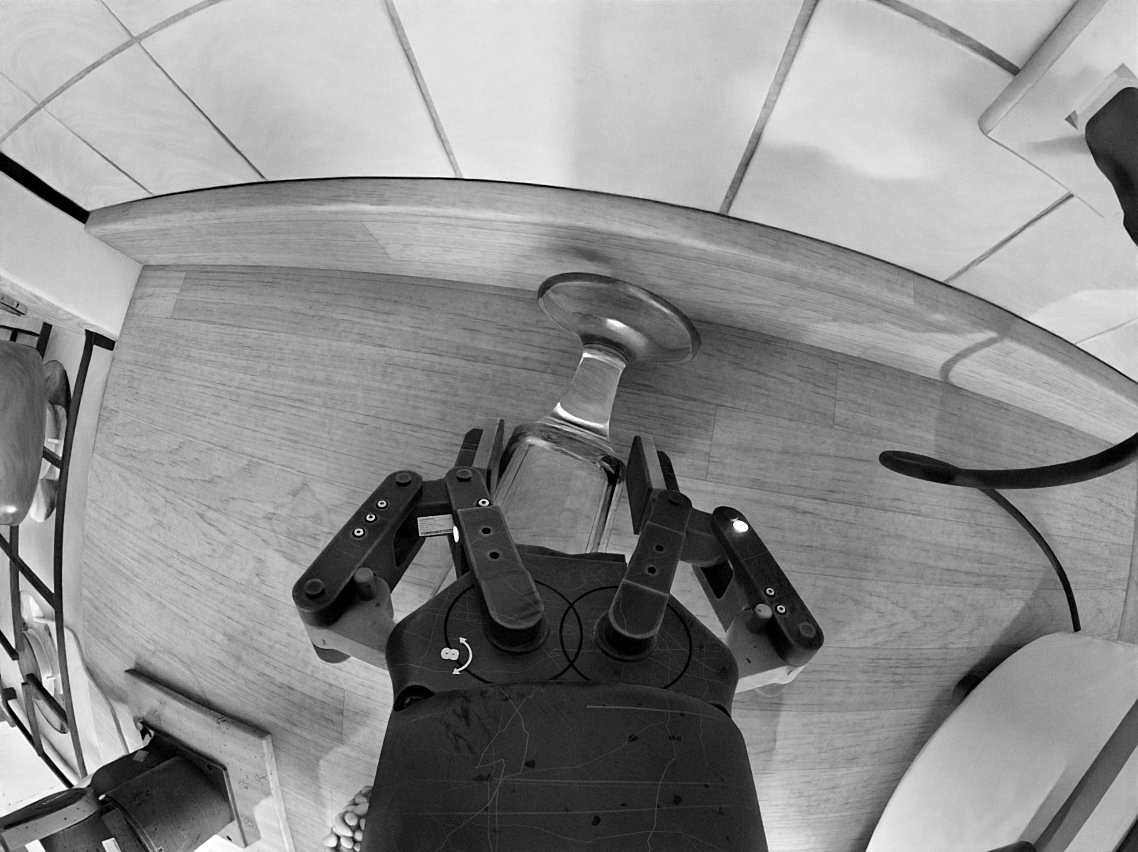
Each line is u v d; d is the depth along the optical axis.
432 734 0.059
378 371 0.247
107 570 0.234
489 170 0.169
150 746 0.197
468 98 0.129
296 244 0.223
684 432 0.236
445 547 0.232
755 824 0.053
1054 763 0.096
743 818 0.052
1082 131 0.056
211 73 0.104
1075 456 0.223
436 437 0.240
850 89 0.092
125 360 0.259
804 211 0.153
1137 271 0.088
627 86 0.115
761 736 0.210
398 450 0.240
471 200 0.178
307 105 0.131
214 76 0.106
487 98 0.128
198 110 0.125
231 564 0.233
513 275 0.232
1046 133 0.066
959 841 0.111
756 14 0.079
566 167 0.161
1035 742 0.115
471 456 0.163
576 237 0.184
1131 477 0.215
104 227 0.197
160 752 0.196
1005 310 0.165
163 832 0.129
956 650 0.210
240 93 0.119
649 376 0.241
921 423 0.232
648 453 0.175
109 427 0.251
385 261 0.236
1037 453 0.225
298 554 0.233
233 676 0.222
